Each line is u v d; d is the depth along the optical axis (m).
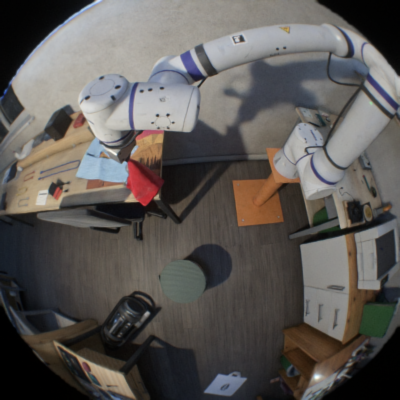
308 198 0.639
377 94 0.143
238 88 0.856
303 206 1.502
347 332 0.475
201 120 1.128
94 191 0.692
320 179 0.520
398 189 0.505
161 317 1.181
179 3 0.289
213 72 0.285
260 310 1.191
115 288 1.258
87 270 1.302
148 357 1.009
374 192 0.700
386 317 0.248
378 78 0.105
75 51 0.361
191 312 1.202
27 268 1.214
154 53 0.572
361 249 0.609
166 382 0.879
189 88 0.246
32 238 1.380
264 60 0.639
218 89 0.864
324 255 0.933
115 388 0.345
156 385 0.846
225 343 1.087
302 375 0.502
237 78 0.781
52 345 0.375
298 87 0.793
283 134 1.294
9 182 0.769
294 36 0.168
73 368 0.330
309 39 0.160
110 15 0.240
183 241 1.415
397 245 0.449
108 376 0.393
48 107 0.625
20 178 0.765
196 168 1.651
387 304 0.313
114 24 0.315
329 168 0.465
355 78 0.539
